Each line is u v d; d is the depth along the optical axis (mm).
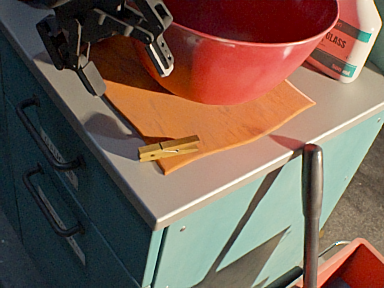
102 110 627
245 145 626
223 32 763
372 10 684
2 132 999
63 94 636
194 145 601
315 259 700
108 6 488
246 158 611
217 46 519
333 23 572
